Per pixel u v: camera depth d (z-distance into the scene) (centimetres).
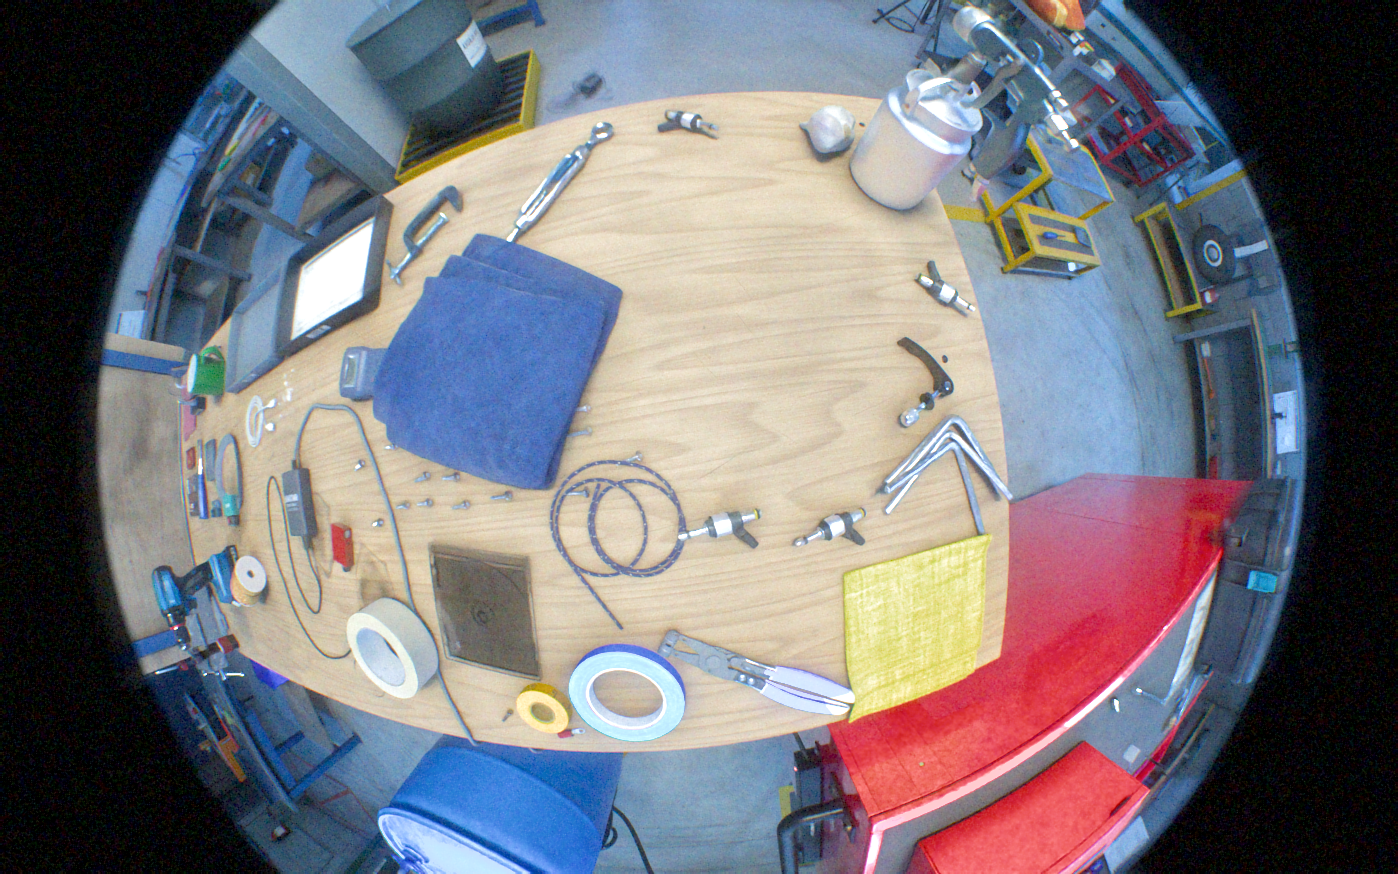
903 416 34.2
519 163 36.2
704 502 35.5
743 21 129.9
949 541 35.4
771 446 35.6
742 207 36.0
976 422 35.6
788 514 35.5
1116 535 54.8
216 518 35.3
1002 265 127.0
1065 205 128.1
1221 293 80.3
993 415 35.6
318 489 35.5
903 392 35.7
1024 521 89.0
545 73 129.1
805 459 35.6
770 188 36.1
